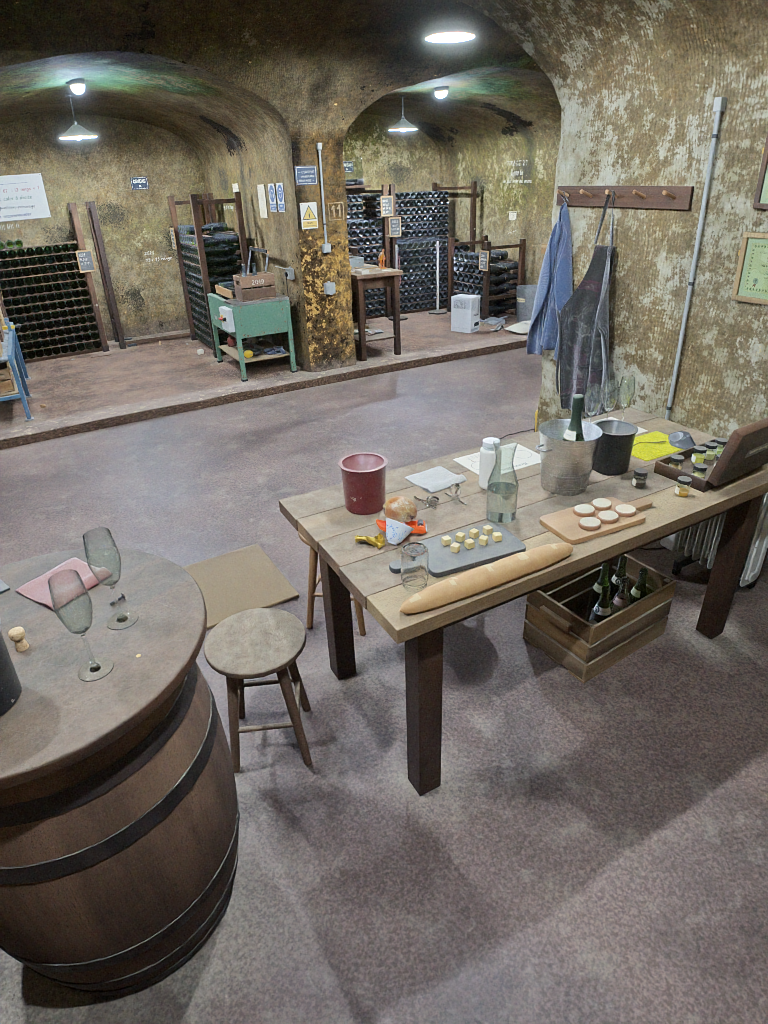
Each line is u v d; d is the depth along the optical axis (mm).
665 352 2975
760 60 2209
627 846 1721
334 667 2367
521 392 5407
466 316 7089
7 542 3403
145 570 1433
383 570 1674
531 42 2963
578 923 1541
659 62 2549
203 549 3262
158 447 4579
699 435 2438
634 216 2910
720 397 2778
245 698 2300
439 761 1868
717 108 2383
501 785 1925
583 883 1634
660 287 2895
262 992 1427
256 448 4484
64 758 967
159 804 1191
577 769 1964
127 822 1145
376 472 1887
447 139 8314
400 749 2067
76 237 6853
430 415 4962
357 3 4006
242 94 4628
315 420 4960
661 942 1486
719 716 2125
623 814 1812
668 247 2798
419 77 4926
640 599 2304
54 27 3532
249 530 3424
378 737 2116
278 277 6001
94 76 4596
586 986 1409
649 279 2936
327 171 5192
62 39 3630
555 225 3290
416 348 6597
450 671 2389
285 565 3097
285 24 4047
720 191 2512
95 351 7118
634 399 3220
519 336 6941
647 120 2705
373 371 6025
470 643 2529
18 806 1033
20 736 997
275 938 1539
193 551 3247
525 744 2063
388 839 1778
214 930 1547
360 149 8169
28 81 4355
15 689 1061
